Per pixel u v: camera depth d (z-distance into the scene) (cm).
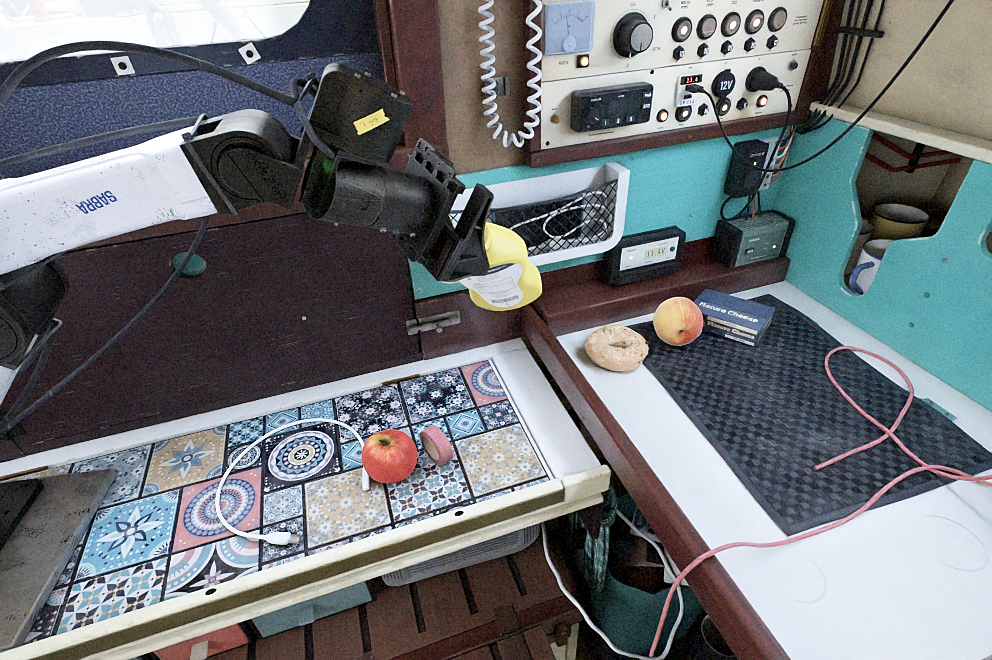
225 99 62.0
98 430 75.0
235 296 70.3
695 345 80.8
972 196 64.2
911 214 94.2
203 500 66.5
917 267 72.3
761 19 71.6
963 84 64.4
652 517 57.4
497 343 89.8
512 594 84.8
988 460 61.4
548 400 78.1
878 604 49.3
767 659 43.2
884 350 78.4
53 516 64.0
